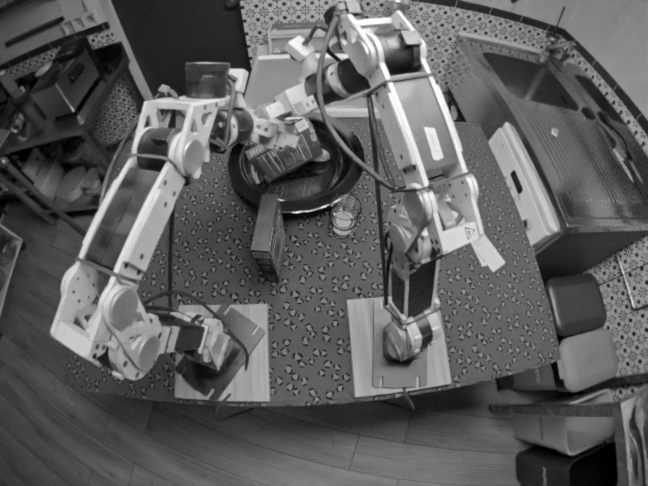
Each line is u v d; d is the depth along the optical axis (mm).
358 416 1292
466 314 714
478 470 1132
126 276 253
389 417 1286
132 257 263
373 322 692
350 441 1235
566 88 1143
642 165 835
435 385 624
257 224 611
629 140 886
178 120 367
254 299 733
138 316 303
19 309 1447
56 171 1610
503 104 1026
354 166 848
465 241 327
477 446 1192
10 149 1013
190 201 864
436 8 1166
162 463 1138
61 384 1266
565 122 1001
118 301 245
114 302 240
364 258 785
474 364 655
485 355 664
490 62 1283
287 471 1163
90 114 1057
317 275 763
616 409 543
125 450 1146
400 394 630
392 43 291
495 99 1076
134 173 297
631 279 938
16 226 1750
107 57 1233
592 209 794
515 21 1154
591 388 1102
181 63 1484
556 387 945
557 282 1055
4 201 1807
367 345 670
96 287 285
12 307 1449
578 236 825
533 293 735
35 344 1354
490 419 1252
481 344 678
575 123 1006
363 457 1198
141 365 295
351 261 781
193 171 331
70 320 248
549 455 942
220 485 1113
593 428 916
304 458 1196
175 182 317
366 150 957
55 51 1115
